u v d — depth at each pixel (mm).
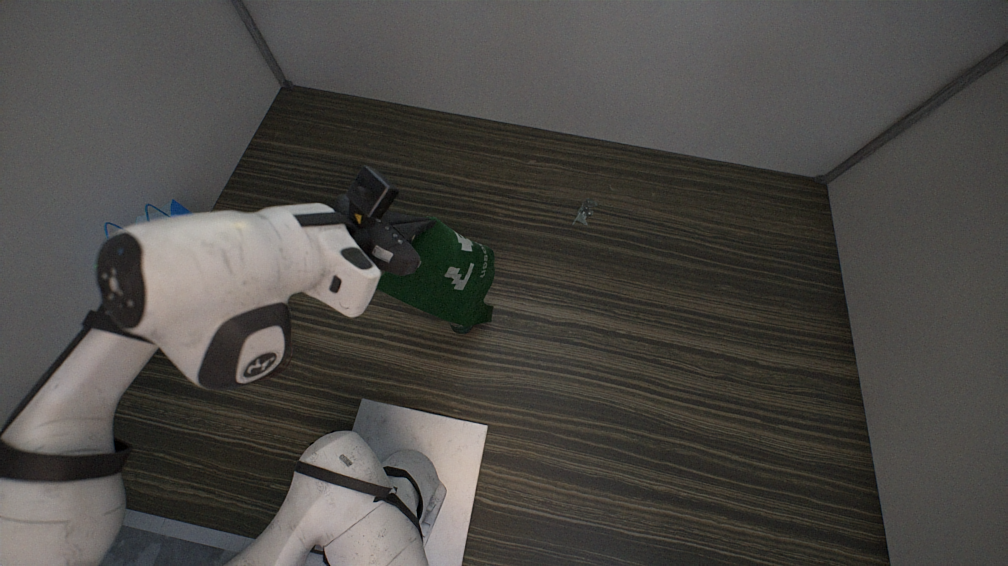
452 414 891
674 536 812
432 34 1000
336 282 361
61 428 329
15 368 704
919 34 784
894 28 783
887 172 988
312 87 1260
